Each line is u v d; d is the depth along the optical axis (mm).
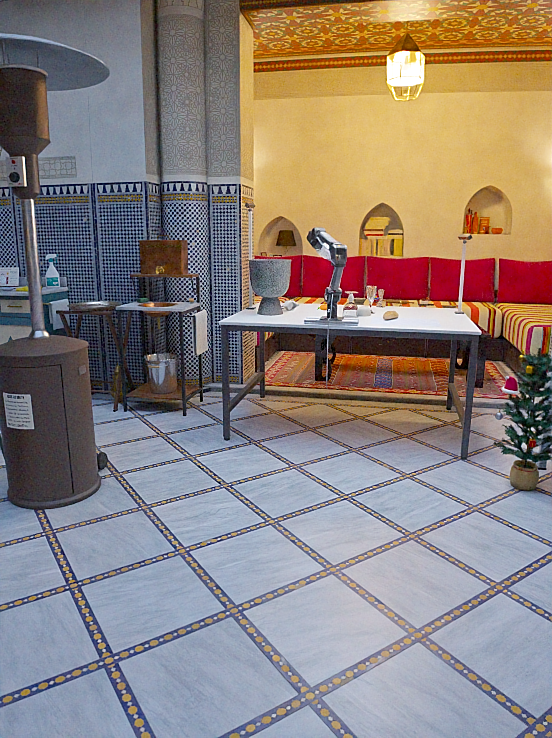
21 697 1495
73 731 1391
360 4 3829
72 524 2455
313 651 1697
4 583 2014
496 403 4157
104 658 1656
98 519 2504
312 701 1504
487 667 1618
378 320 3378
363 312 3537
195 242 4315
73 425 2593
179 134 4098
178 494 2761
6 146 2334
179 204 4219
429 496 2742
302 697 1518
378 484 2881
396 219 6456
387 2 3785
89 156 4088
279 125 6227
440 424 3813
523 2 3698
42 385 2463
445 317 3528
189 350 4500
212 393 4563
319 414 4029
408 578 2072
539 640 1726
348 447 3394
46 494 2582
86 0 3815
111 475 2975
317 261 6362
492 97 5706
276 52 5896
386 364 5389
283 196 6409
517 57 5560
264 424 3810
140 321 4318
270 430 3692
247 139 4378
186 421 3865
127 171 4056
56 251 4326
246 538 2356
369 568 2138
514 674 1587
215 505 2650
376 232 6315
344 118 6066
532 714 1442
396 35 5338
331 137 6143
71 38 3903
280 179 6369
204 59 4091
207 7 3998
